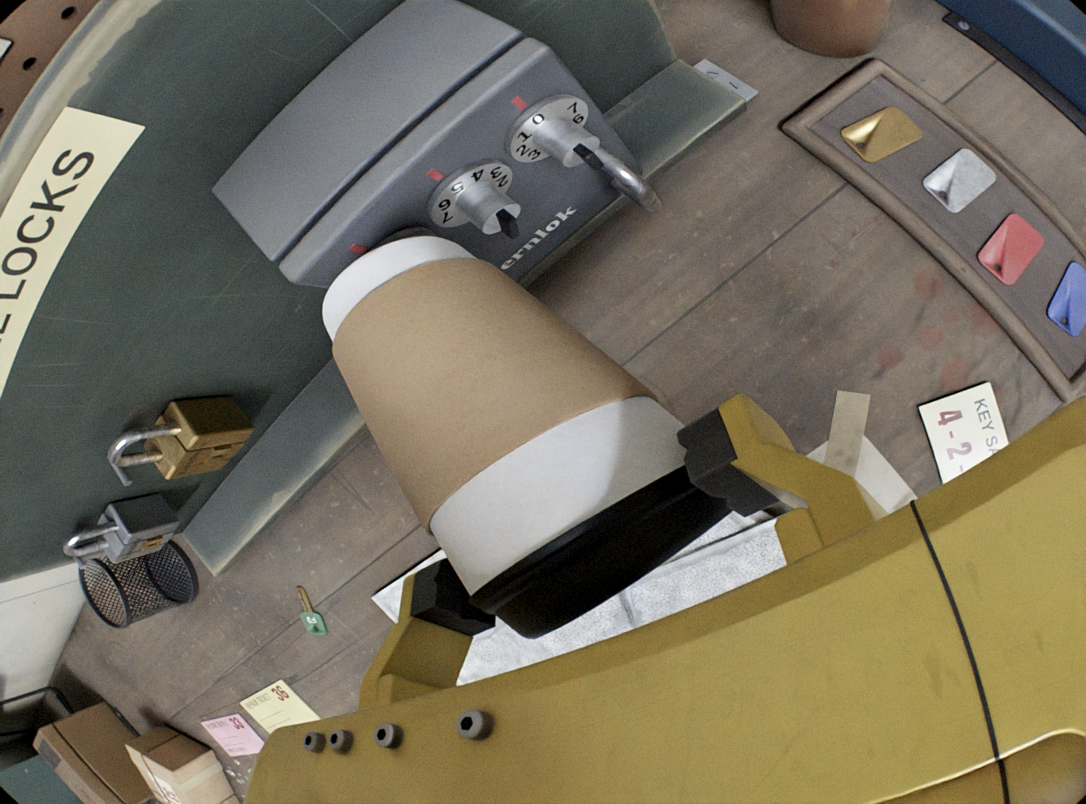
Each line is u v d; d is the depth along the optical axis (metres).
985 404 0.304
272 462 0.441
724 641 0.069
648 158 0.338
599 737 0.070
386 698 0.119
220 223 0.225
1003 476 0.055
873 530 0.065
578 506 0.110
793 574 0.069
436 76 0.169
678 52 0.340
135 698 0.608
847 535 0.074
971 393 0.306
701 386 0.361
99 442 0.286
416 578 0.146
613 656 0.079
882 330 0.324
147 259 0.210
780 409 0.348
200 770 0.529
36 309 0.179
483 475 0.118
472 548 0.119
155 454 0.312
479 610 0.142
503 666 0.411
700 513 0.114
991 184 0.284
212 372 0.321
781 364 0.345
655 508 0.110
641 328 0.368
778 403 0.348
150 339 0.254
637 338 0.369
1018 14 0.212
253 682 0.510
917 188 0.301
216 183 0.200
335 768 0.101
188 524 0.484
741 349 0.351
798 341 0.341
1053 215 0.268
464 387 0.124
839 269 0.329
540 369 0.125
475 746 0.083
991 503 0.054
